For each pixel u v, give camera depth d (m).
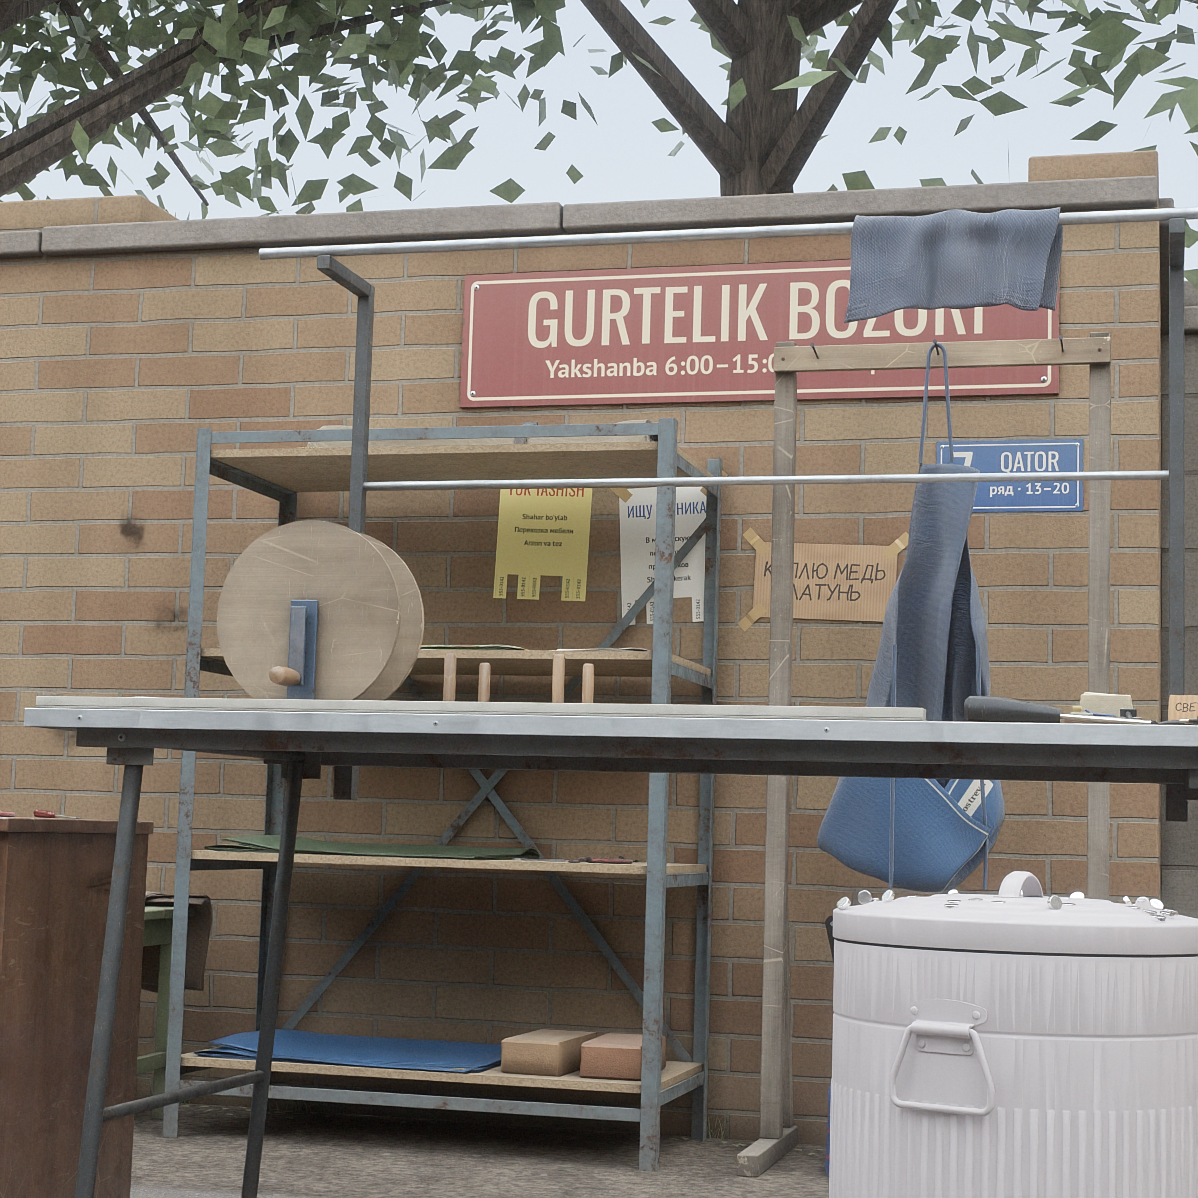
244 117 8.048
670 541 4.127
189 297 4.993
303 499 4.863
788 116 8.388
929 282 2.814
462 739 2.430
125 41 9.662
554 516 4.706
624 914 4.569
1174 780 2.757
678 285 4.684
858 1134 1.735
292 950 4.750
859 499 4.539
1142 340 4.426
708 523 4.583
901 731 2.270
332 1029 4.706
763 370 4.614
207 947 4.595
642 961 4.548
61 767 4.943
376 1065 4.186
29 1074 2.724
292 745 2.481
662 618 4.114
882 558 4.509
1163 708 5.447
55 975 2.787
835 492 4.554
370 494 4.823
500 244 2.972
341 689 2.953
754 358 4.622
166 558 4.934
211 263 4.988
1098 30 5.409
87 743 2.548
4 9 8.080
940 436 4.510
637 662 4.198
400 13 8.501
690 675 4.306
